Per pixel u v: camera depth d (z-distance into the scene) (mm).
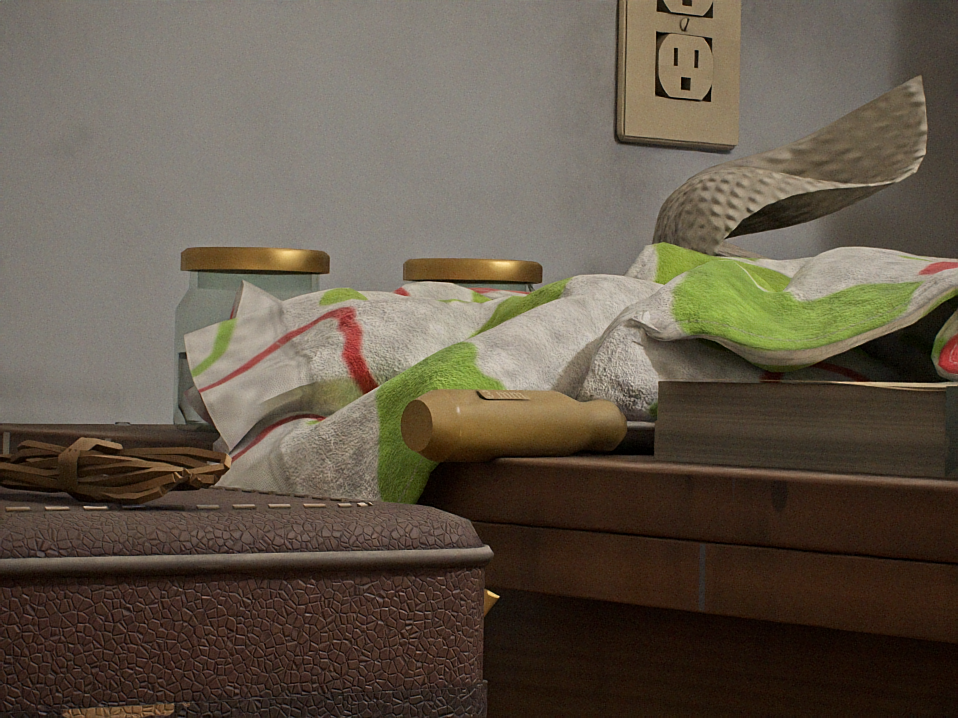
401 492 789
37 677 448
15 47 1094
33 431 989
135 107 1128
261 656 471
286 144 1172
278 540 474
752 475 692
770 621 743
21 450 513
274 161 1168
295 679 474
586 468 743
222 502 507
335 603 479
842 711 721
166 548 462
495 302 889
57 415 1107
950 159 1418
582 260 1271
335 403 860
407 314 869
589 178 1273
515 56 1246
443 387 795
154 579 460
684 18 1300
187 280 1143
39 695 448
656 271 963
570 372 825
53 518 456
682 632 771
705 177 1108
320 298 906
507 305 879
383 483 797
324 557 476
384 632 484
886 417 704
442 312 876
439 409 759
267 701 470
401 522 489
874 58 1384
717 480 701
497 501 773
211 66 1149
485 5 1236
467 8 1230
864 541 660
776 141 1344
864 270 846
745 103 1331
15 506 478
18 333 1096
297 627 475
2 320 1092
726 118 1317
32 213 1099
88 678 453
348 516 486
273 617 472
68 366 1110
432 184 1219
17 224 1095
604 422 799
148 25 1131
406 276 1076
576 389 827
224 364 885
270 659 472
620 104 1280
